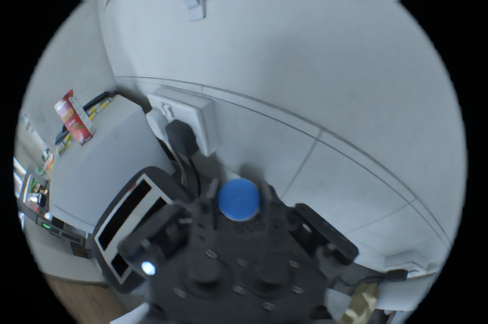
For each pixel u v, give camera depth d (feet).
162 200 0.642
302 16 0.175
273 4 0.178
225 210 0.387
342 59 0.204
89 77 0.838
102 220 0.493
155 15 0.307
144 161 0.971
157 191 0.627
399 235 0.320
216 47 0.366
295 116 0.390
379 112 0.220
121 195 0.599
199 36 0.352
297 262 0.166
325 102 0.317
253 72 0.380
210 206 0.328
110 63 1.001
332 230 0.214
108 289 1.848
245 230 1.102
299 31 0.212
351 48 0.168
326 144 0.380
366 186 0.360
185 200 0.612
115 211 0.537
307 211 0.282
